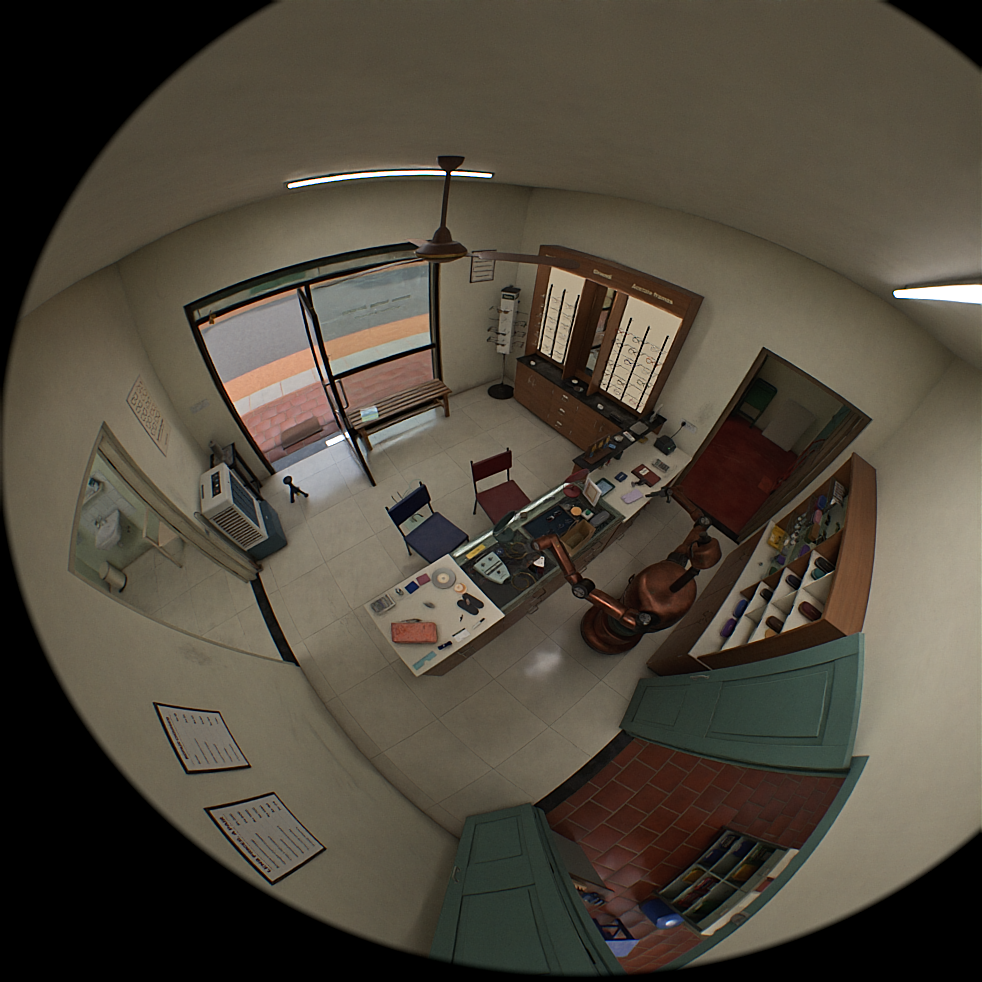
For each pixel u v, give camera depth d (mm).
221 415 1877
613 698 2021
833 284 1635
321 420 3497
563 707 1911
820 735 509
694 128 253
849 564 1102
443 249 1018
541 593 2109
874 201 215
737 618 1895
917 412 1514
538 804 1215
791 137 171
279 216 1298
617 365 3343
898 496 1272
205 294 1184
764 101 120
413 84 147
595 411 3480
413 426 3777
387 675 1775
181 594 1332
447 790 1167
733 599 2008
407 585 1636
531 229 3151
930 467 1080
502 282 3617
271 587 1910
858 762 320
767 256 1859
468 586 1741
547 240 3105
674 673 1981
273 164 321
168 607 1141
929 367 1366
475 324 3802
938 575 637
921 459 1211
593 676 2149
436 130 383
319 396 3806
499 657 2137
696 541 1274
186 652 505
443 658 1386
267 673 1064
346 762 945
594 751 1645
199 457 1687
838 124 100
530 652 2222
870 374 1745
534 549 1710
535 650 2242
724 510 3762
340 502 2780
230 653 853
